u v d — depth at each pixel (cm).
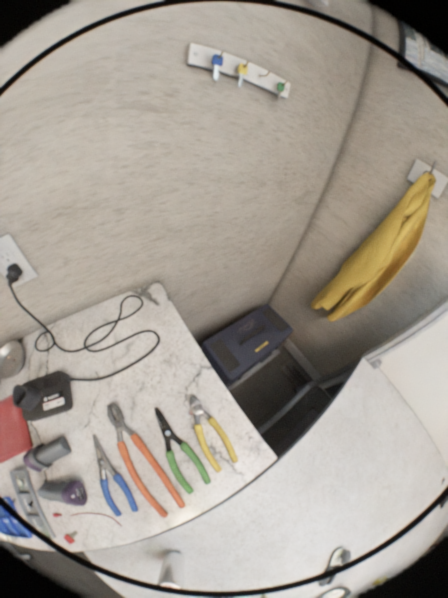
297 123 33.9
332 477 31.1
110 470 19.0
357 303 71.0
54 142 14.5
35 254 24.0
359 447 36.5
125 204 30.1
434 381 34.1
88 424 24.1
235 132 30.0
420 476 21.3
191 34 9.5
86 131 16.4
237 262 69.6
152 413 28.3
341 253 72.9
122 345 36.5
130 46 8.3
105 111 15.7
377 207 50.2
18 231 19.1
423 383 38.5
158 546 16.1
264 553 15.9
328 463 34.3
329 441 39.0
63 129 13.9
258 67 17.9
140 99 16.9
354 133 41.9
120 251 36.9
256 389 113.4
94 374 30.9
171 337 39.7
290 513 24.8
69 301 36.3
